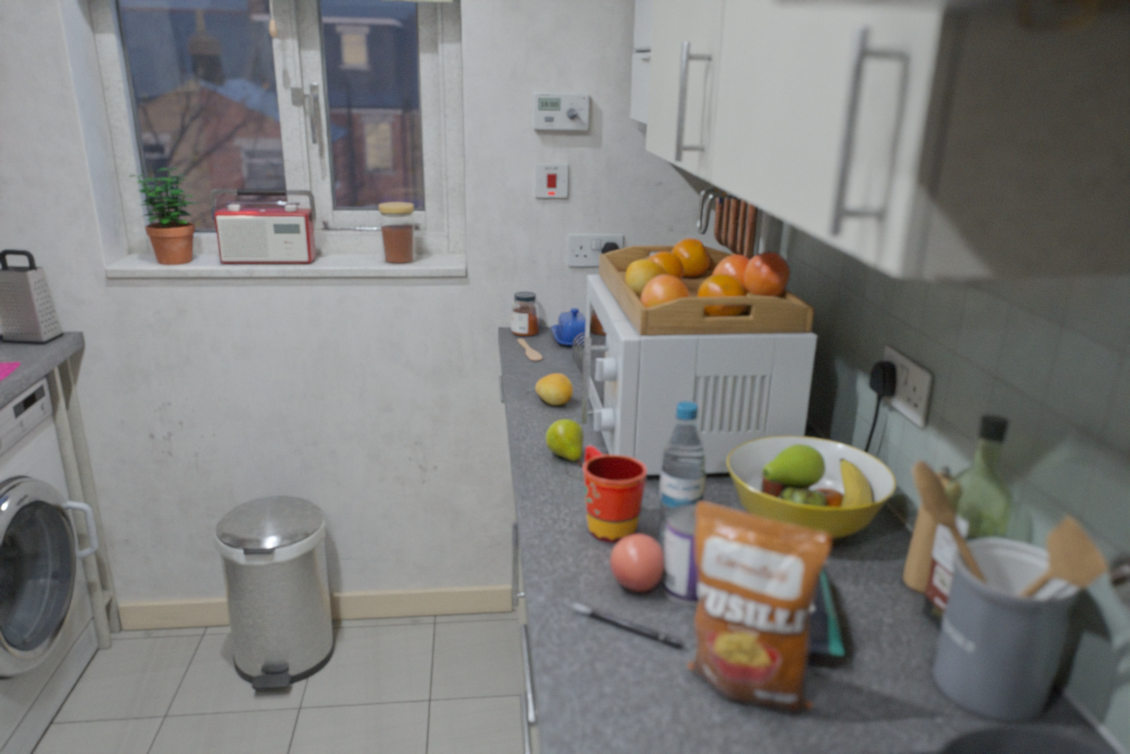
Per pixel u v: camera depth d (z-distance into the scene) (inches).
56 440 86.26
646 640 42.09
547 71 83.00
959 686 38.02
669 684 39.14
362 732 84.73
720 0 47.37
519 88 83.27
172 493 94.10
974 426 46.00
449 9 85.91
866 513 48.35
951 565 41.98
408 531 98.87
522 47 82.01
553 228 88.39
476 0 80.16
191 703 88.08
